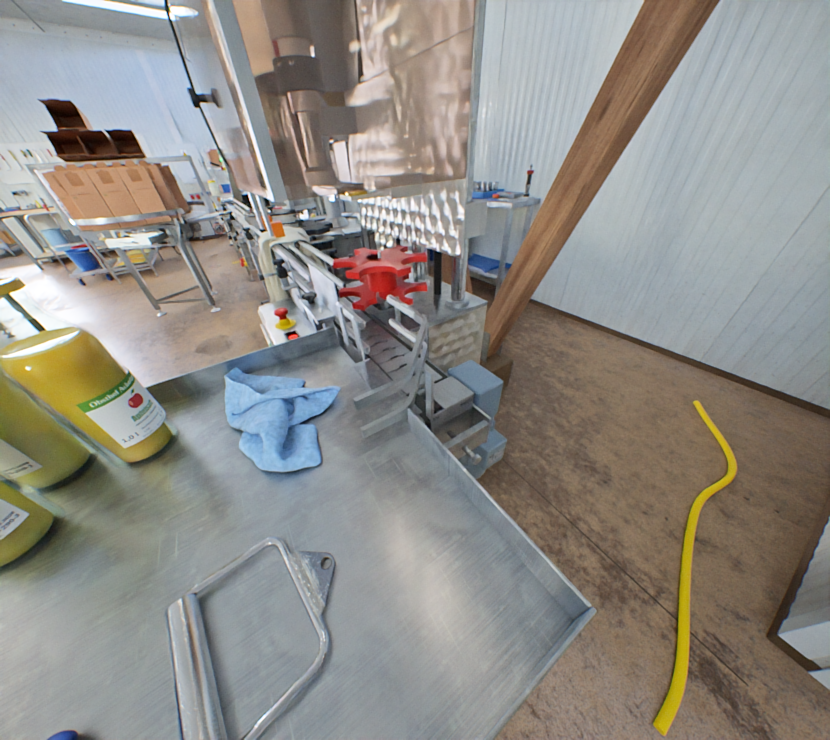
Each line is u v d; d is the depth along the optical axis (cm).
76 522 35.3
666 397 167.9
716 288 166.7
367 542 31.5
